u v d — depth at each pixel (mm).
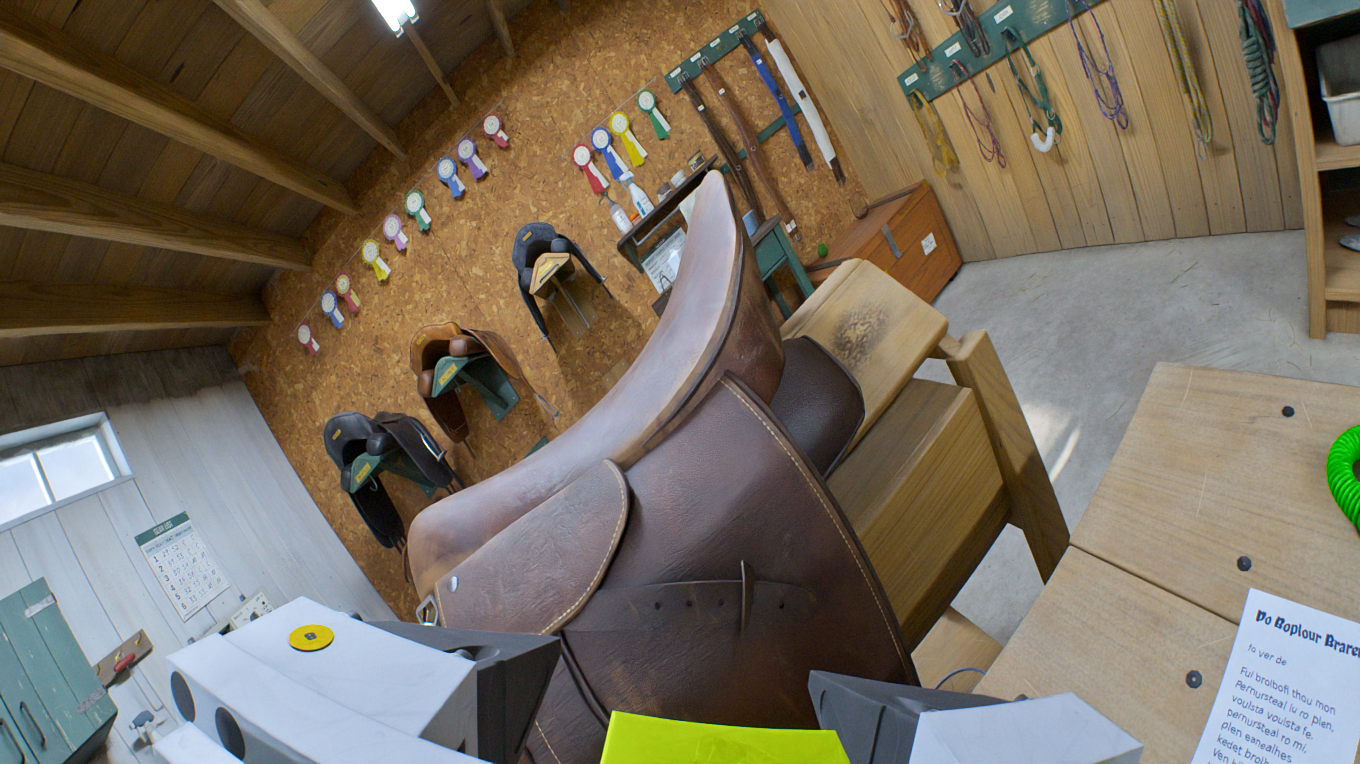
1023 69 1337
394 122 2006
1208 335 796
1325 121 369
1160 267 1081
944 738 59
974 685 679
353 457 1773
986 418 381
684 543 295
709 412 317
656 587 283
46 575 539
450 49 1933
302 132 1487
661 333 412
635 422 346
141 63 646
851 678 113
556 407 2397
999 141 1632
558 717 268
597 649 287
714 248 356
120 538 882
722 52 2387
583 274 2363
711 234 369
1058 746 53
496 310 2274
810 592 293
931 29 1602
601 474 339
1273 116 482
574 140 2278
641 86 2327
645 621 280
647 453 335
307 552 1867
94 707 488
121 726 614
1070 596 172
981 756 54
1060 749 52
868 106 2230
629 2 2257
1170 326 930
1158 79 887
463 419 2117
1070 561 183
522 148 2219
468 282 2225
